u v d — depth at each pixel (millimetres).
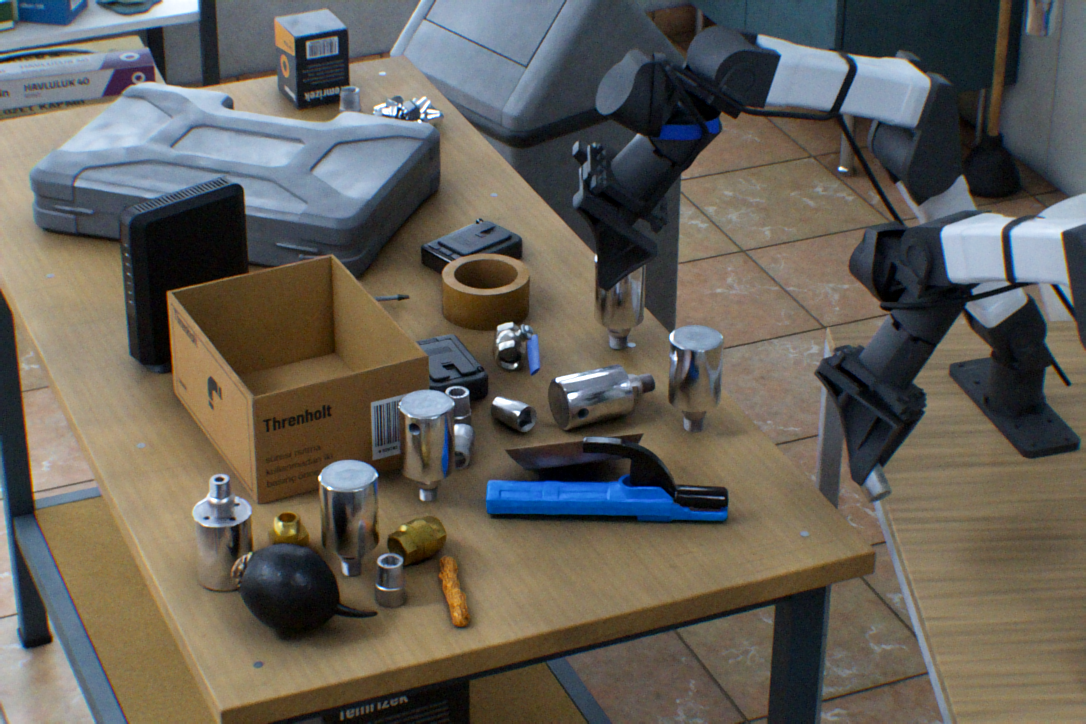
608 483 2635
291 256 3092
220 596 2518
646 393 2866
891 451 2519
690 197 5204
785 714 2707
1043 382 2789
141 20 4873
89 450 2756
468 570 2561
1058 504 2651
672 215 4293
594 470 2725
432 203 3281
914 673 3805
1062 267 2246
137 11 4897
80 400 2847
